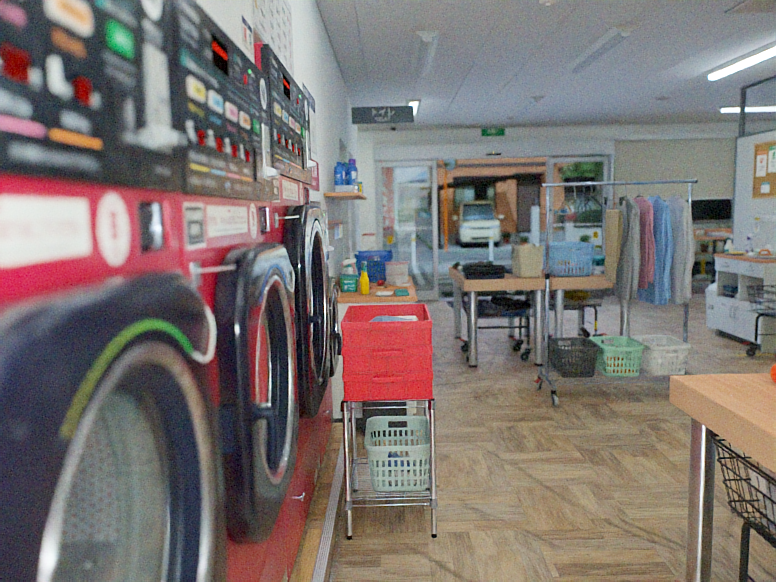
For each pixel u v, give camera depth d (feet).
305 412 7.831
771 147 21.084
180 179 3.756
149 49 3.278
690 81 21.640
